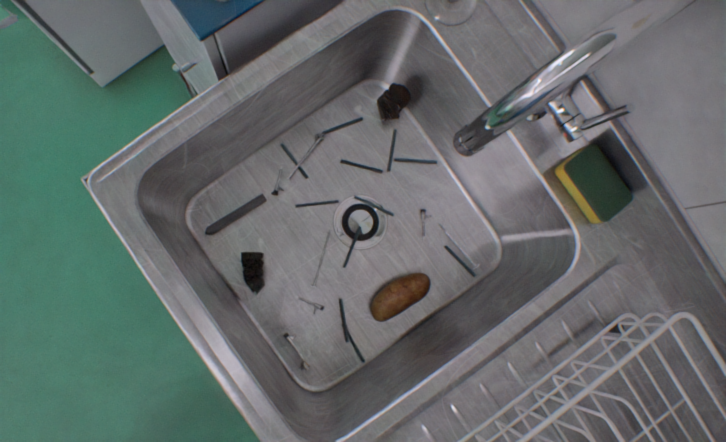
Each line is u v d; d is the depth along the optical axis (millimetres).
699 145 506
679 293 650
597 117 550
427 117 834
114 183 649
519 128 656
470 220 875
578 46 312
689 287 638
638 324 577
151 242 647
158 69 1523
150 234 648
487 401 650
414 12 662
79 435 1485
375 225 873
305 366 848
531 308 648
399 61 792
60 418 1486
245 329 779
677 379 628
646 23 298
